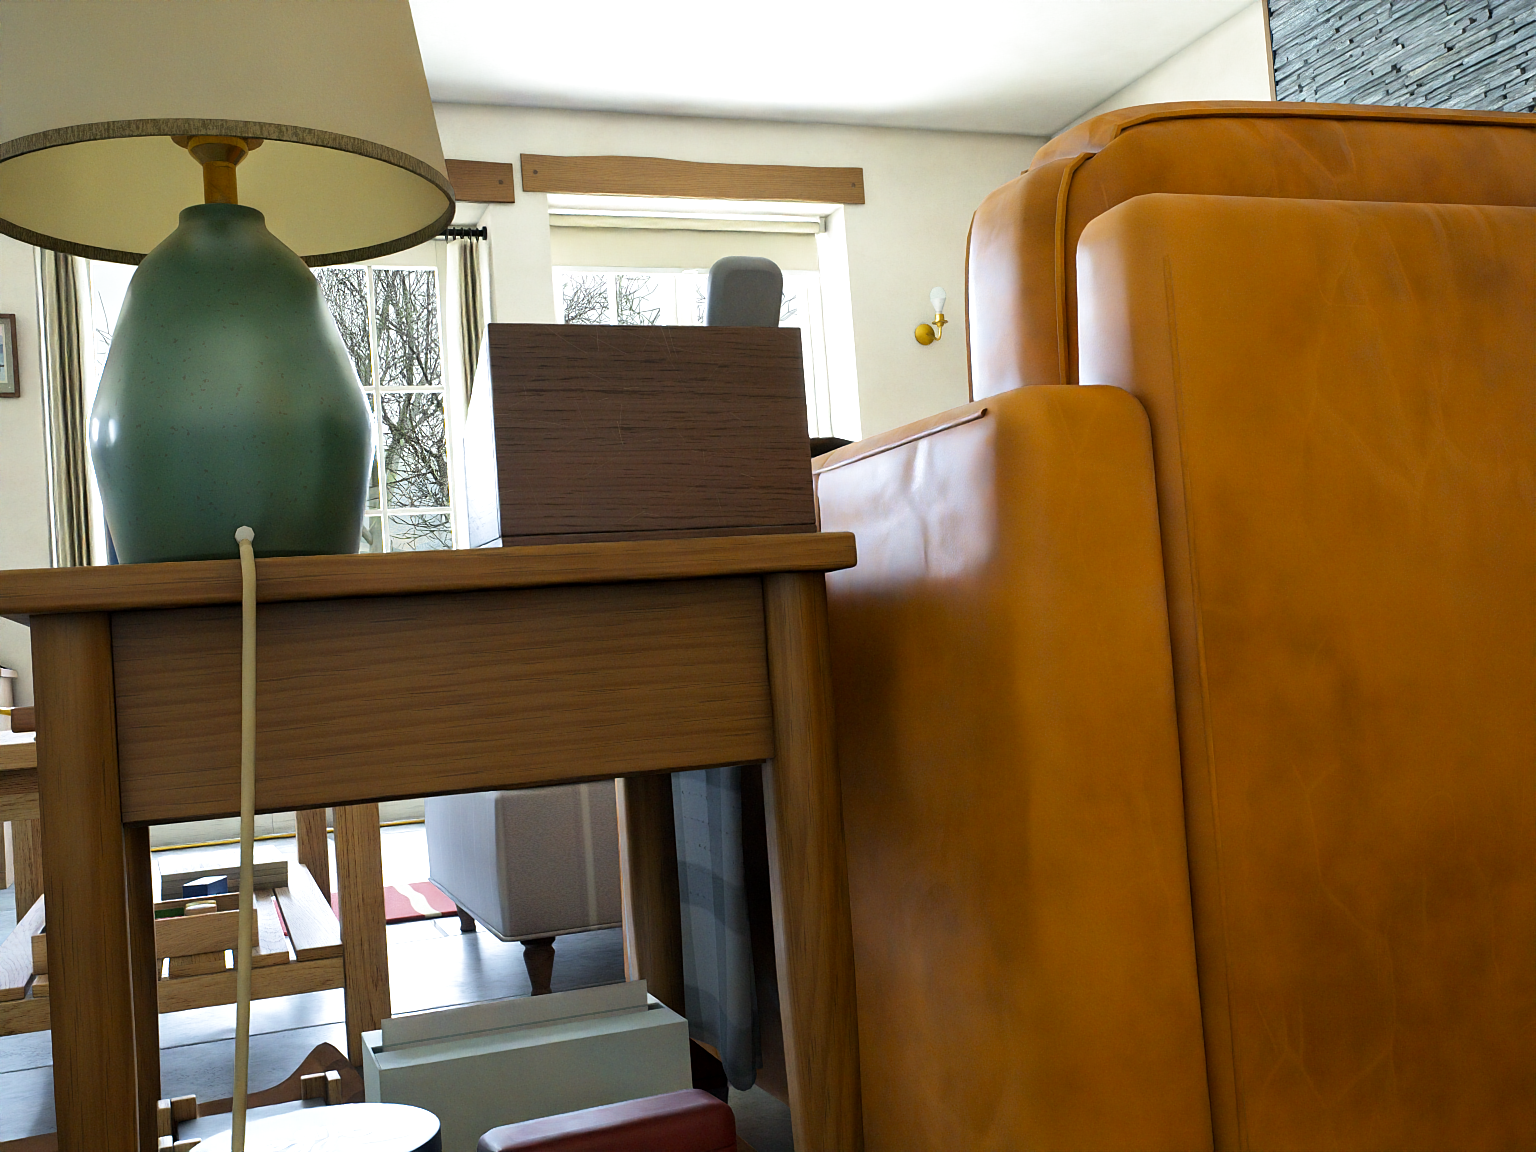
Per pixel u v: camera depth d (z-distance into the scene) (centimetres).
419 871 385.9
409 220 99.6
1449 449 91.6
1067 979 80.3
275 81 79.0
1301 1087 84.9
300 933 207.2
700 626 88.5
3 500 453.6
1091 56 510.0
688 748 87.7
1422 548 90.3
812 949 88.4
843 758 103.5
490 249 513.6
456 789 83.0
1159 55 513.7
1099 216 90.2
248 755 75.0
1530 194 108.3
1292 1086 84.7
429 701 82.8
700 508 87.6
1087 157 98.5
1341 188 102.8
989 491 83.7
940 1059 91.8
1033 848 81.3
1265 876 85.0
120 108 76.6
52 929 74.7
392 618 82.4
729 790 114.5
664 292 560.2
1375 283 90.6
